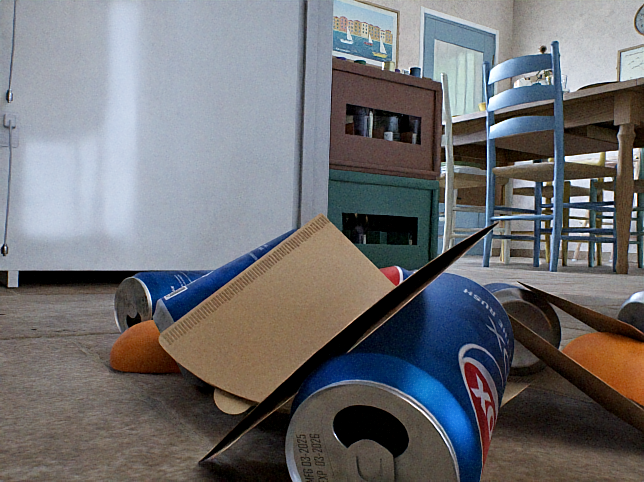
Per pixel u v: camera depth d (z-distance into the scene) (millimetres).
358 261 334
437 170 1658
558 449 289
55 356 469
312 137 1342
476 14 5581
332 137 1477
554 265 2427
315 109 1359
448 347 202
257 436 295
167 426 306
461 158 3670
